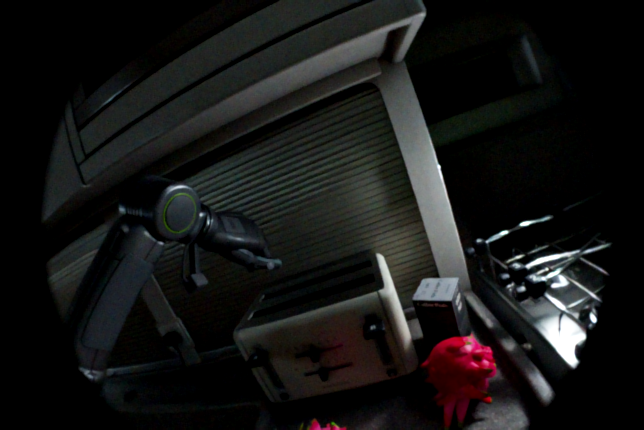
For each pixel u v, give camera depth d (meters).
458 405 0.349
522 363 0.358
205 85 0.360
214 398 0.600
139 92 0.372
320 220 0.601
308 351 0.433
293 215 0.605
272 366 0.449
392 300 0.404
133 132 0.387
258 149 0.576
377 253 0.608
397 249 0.600
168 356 0.755
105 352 0.231
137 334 0.749
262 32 0.337
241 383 0.619
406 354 0.420
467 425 0.333
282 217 0.609
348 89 0.537
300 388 0.456
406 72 0.501
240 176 0.595
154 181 0.278
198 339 0.723
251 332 0.441
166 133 0.387
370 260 0.533
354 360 0.429
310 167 0.575
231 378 0.661
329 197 0.587
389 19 0.317
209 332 0.714
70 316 0.209
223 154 0.588
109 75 0.369
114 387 0.786
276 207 0.604
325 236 0.610
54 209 0.442
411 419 0.382
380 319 0.406
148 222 0.262
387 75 0.506
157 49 0.353
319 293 0.490
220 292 0.675
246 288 0.664
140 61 0.359
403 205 0.577
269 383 0.460
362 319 0.409
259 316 0.515
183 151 0.564
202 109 0.370
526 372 0.340
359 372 0.434
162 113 0.376
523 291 0.393
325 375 0.424
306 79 0.474
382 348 0.434
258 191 0.599
